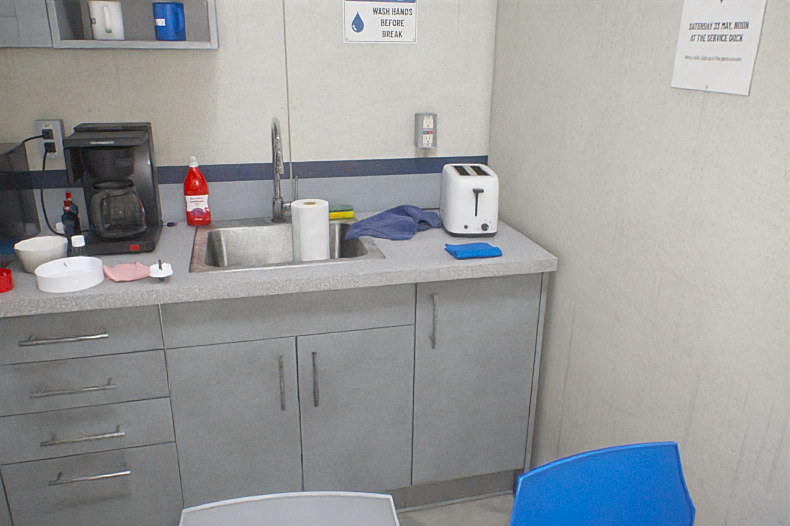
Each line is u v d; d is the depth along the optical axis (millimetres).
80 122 1930
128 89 1933
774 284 1092
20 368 1553
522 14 1952
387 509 1006
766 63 1075
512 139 2088
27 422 1603
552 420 1951
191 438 1735
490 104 2242
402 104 2162
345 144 2158
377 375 1818
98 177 1705
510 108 2085
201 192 2013
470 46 2155
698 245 1268
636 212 1460
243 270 1666
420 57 2125
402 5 2051
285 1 1963
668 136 1333
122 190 1735
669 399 1392
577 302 1751
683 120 1285
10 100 1864
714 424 1261
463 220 1944
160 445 1718
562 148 1771
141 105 1957
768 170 1087
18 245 1638
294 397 1774
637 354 1496
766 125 1085
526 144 1989
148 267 1637
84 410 1631
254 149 2087
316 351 1743
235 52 1975
